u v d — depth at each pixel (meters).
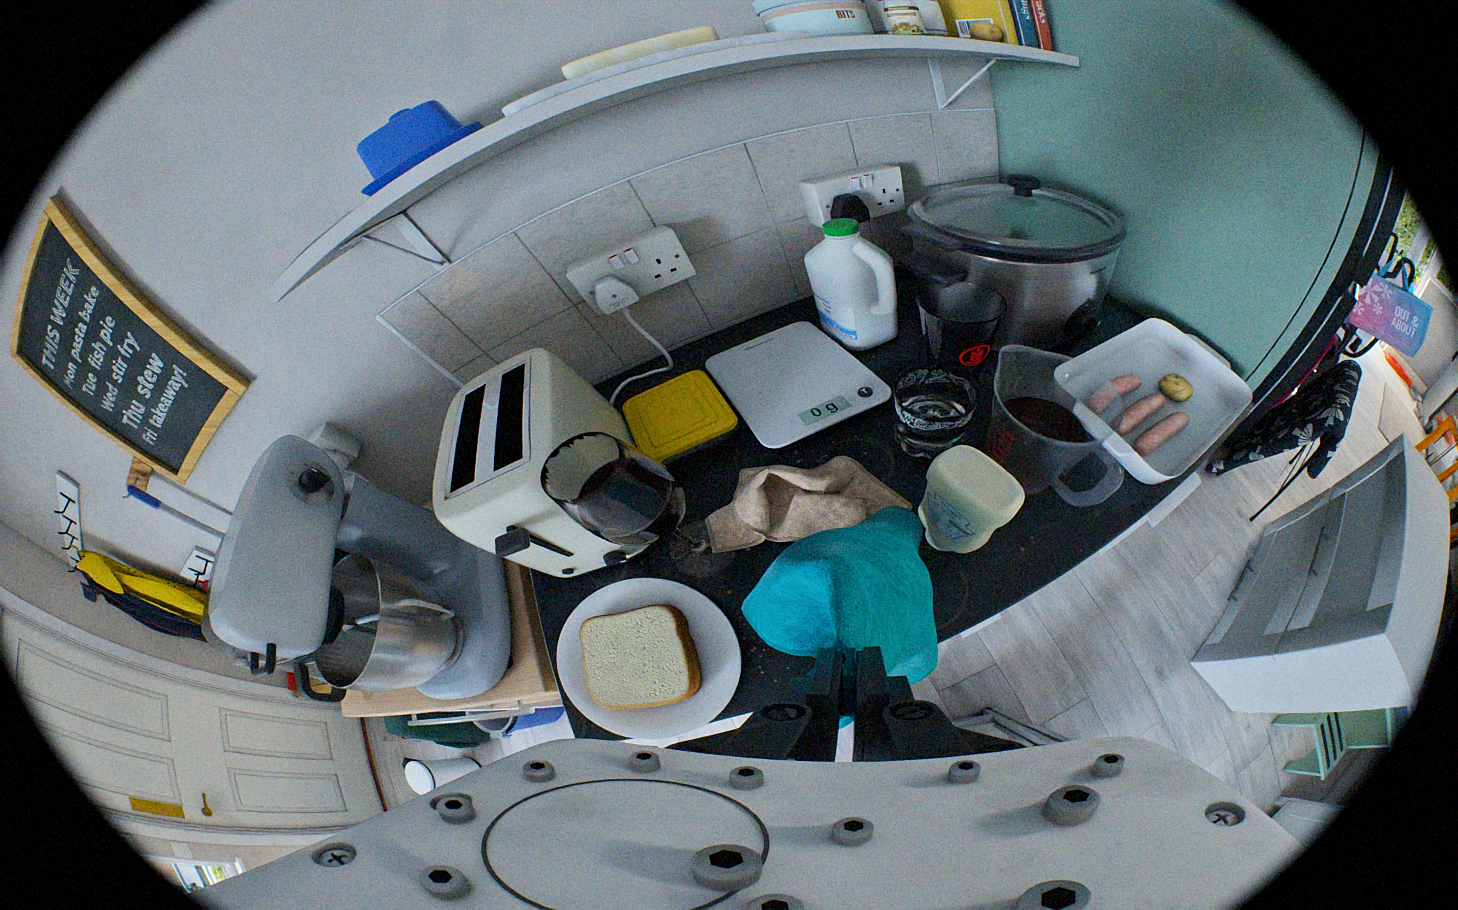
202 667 0.620
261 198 0.198
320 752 0.902
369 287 0.379
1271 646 0.301
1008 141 0.396
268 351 0.361
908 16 0.142
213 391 0.336
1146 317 0.405
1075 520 0.314
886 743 0.061
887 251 0.591
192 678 0.531
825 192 0.436
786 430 0.466
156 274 0.155
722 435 0.513
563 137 0.320
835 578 0.135
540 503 0.311
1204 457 0.277
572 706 0.353
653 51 0.183
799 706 0.074
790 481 0.397
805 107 0.351
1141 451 0.302
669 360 0.588
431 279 0.407
